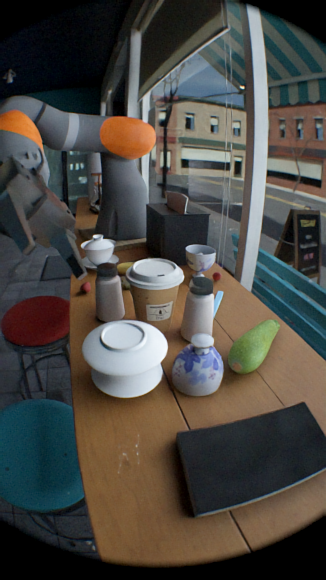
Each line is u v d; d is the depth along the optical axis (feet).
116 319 1.608
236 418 0.970
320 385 1.077
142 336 1.057
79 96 15.128
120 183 2.797
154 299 1.365
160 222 2.265
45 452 1.491
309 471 0.608
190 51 2.737
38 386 4.584
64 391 4.561
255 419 0.882
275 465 0.670
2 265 10.216
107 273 1.488
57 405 1.959
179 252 2.381
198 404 1.056
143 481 0.710
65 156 14.842
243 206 2.760
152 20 3.975
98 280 1.532
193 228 2.317
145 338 1.037
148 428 0.939
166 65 3.777
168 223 2.232
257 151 2.377
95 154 5.023
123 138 2.399
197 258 2.026
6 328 2.903
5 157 0.887
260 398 1.061
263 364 1.271
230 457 0.734
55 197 1.049
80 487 1.293
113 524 0.533
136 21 4.553
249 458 0.719
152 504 0.620
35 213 0.909
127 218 2.899
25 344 2.788
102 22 5.895
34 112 1.865
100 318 1.607
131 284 1.355
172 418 0.988
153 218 2.475
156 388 1.147
